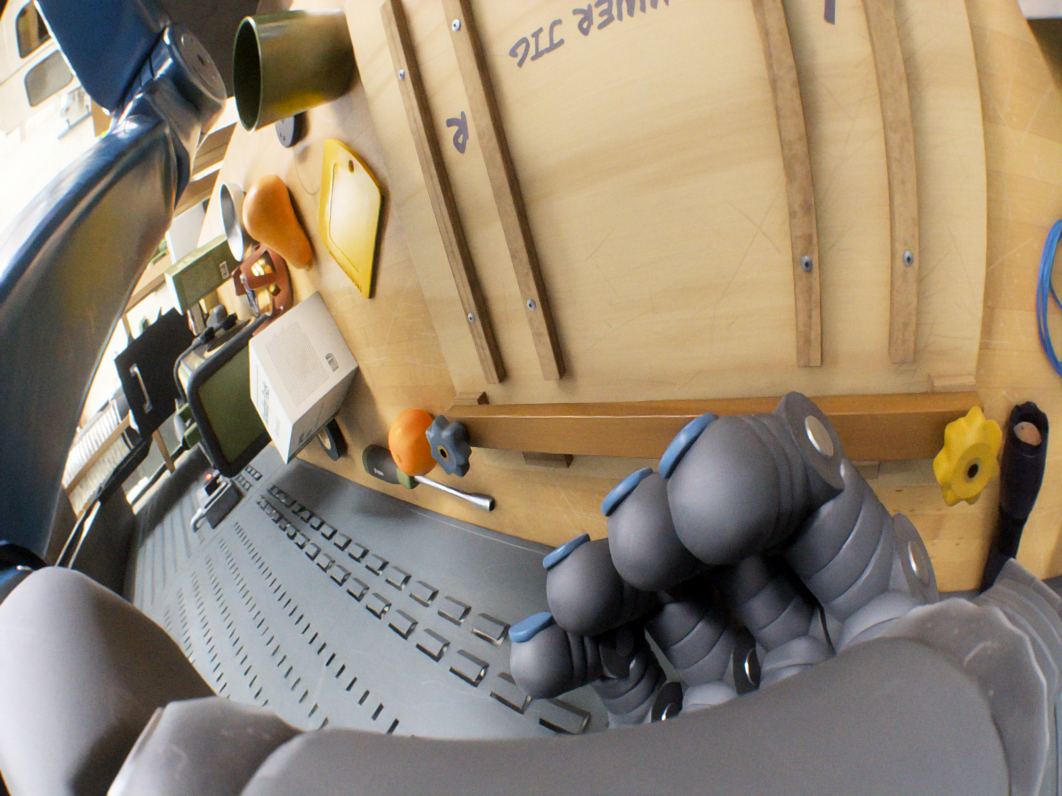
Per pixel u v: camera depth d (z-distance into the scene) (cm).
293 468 77.0
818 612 7.4
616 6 15.4
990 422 10.0
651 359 23.4
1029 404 10.6
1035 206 7.5
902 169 11.2
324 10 22.4
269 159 38.4
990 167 9.1
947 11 6.8
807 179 14.1
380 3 20.7
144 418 81.2
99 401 244.6
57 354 5.0
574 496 35.1
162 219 15.4
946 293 12.4
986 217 9.5
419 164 25.5
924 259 12.6
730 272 18.8
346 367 43.9
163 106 14.4
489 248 25.8
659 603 9.5
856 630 5.5
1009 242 9.6
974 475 10.6
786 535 6.2
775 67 12.7
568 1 16.3
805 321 16.8
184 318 95.3
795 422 6.5
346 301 41.0
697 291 20.2
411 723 28.0
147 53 14.1
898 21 8.8
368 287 36.8
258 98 23.6
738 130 15.6
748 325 19.5
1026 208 8.1
